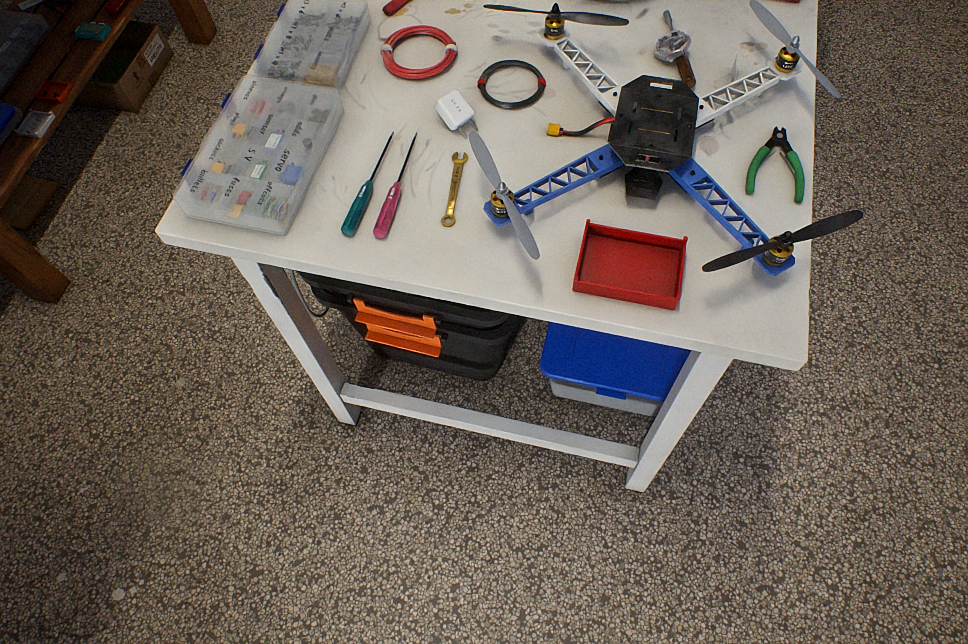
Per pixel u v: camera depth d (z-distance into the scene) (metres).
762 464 1.444
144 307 1.676
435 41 1.005
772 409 1.502
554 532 1.389
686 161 0.839
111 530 1.416
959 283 1.642
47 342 1.636
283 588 1.352
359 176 0.885
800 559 1.350
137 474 1.473
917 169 1.813
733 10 1.020
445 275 0.808
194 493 1.449
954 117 1.898
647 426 1.492
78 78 1.745
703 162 0.880
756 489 1.419
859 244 1.704
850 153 1.846
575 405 1.520
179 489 1.454
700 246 0.817
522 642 1.293
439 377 1.562
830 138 1.874
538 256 0.740
